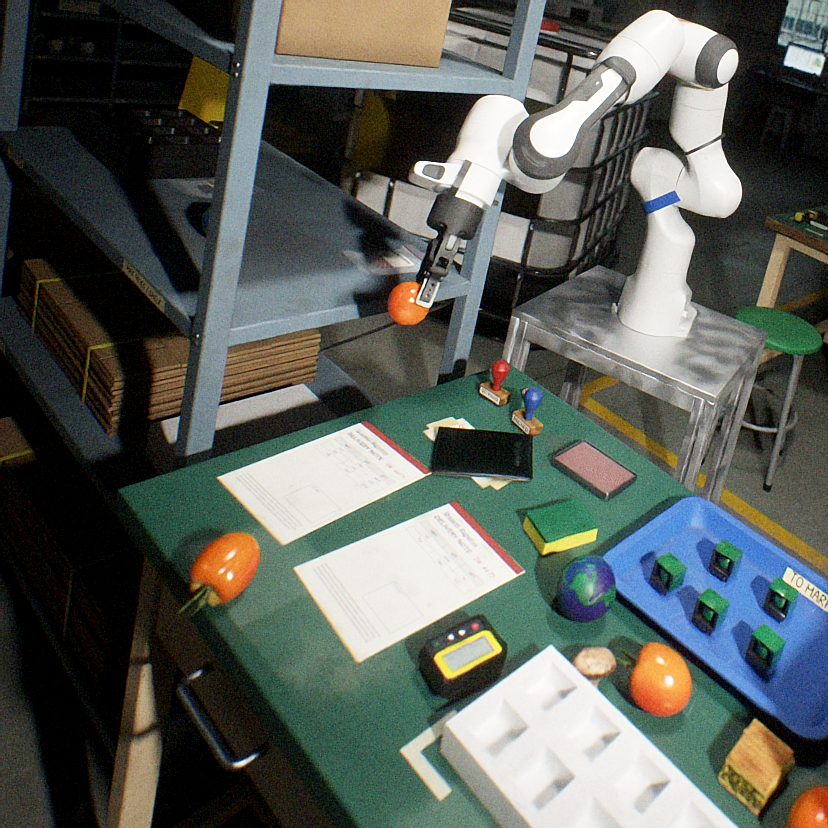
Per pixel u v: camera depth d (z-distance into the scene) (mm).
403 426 1155
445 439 1131
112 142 1484
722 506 2379
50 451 1581
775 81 9683
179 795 1287
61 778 1268
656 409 2821
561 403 1321
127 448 1324
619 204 3730
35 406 1894
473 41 2877
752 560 1057
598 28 3999
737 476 2549
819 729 803
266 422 1387
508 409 1265
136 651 955
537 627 873
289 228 1436
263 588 832
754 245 5059
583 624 892
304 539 909
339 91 5321
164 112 1694
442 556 934
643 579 980
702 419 1509
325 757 685
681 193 1637
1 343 1519
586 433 1256
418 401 1224
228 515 914
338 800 657
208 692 833
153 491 921
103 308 1507
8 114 1536
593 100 1218
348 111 5421
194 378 1059
